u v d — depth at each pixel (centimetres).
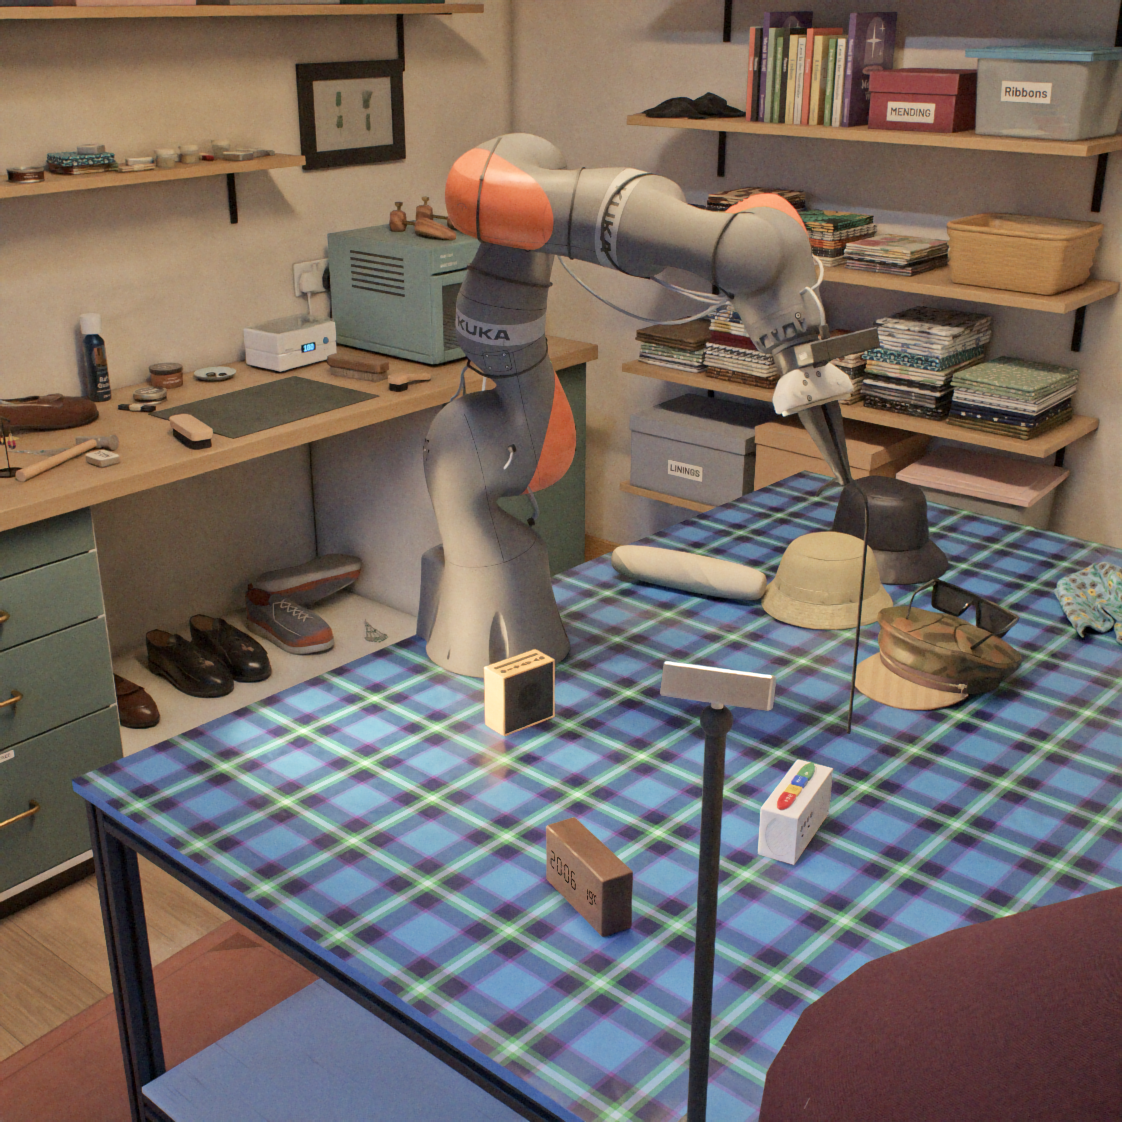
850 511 267.3
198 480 363.1
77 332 328.0
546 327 435.2
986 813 189.2
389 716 214.7
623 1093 141.0
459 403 218.5
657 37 378.7
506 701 206.8
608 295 415.5
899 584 262.4
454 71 397.4
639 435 382.3
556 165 198.5
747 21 359.8
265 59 348.5
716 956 161.1
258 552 384.6
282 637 358.9
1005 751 204.7
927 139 304.4
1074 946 32.2
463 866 177.7
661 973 158.3
